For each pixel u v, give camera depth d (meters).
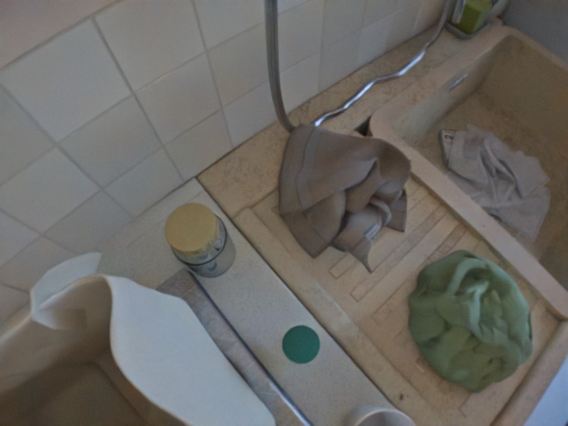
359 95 0.571
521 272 0.434
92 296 0.203
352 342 0.403
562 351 0.380
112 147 0.359
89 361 0.333
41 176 0.312
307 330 0.323
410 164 0.484
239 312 0.423
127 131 0.359
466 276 0.414
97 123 0.321
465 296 0.372
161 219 0.484
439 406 0.374
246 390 0.308
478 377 0.347
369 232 0.429
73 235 0.409
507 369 0.351
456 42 0.666
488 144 0.681
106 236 0.462
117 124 0.342
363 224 0.435
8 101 0.235
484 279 0.394
